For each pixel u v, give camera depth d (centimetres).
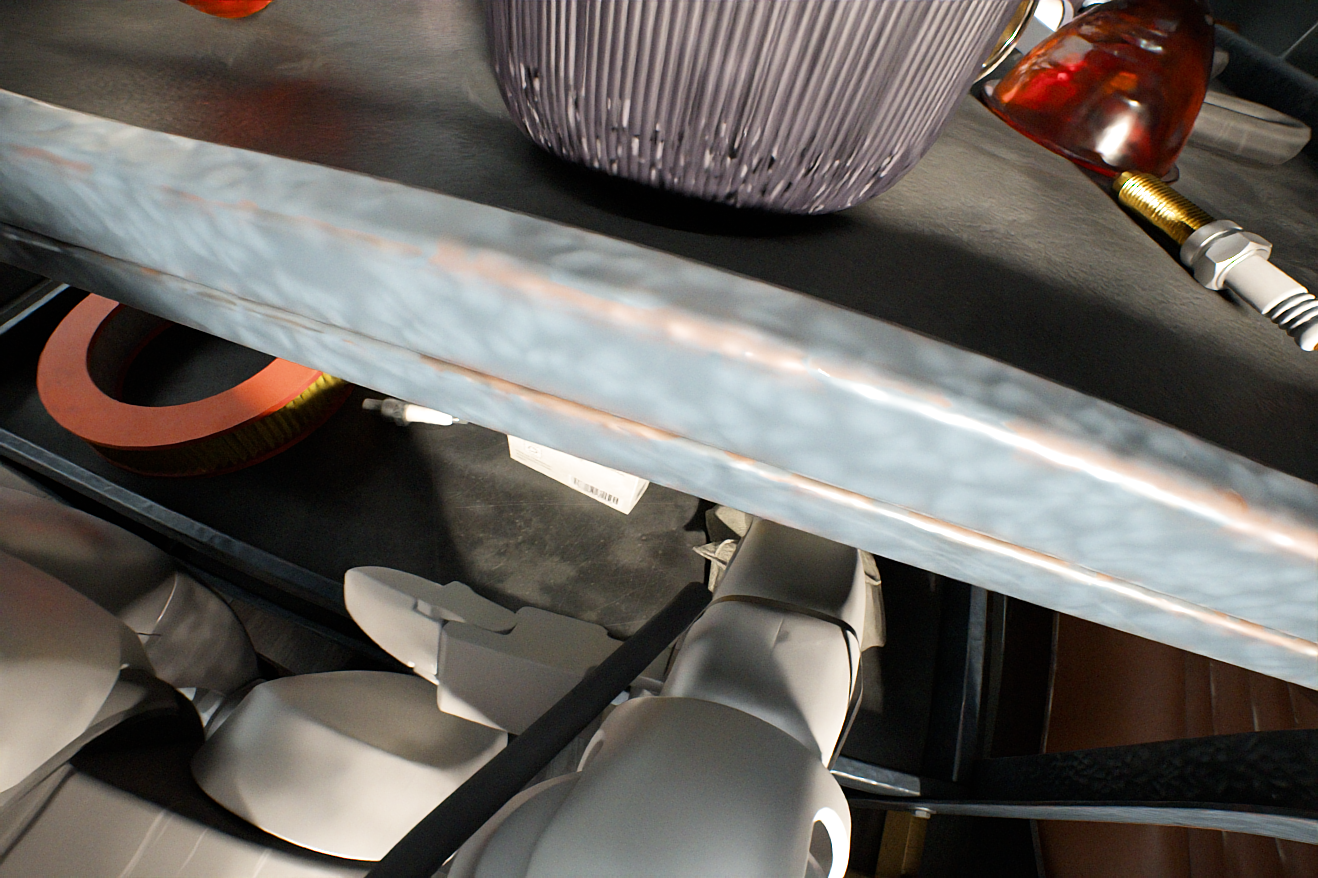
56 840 12.0
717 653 12.0
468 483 41.2
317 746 16.1
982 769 30.3
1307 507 5.3
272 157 6.3
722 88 6.8
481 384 7.4
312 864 13.9
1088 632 47.4
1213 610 6.8
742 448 6.8
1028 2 11.8
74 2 12.8
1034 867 38.1
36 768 11.8
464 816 7.1
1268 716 43.6
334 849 14.4
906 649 38.3
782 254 9.3
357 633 66.6
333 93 11.0
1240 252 10.5
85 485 32.9
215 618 37.3
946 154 13.0
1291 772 15.4
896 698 36.2
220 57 11.7
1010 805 22.9
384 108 10.7
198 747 17.5
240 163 6.2
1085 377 8.7
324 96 10.8
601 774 8.4
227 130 9.7
